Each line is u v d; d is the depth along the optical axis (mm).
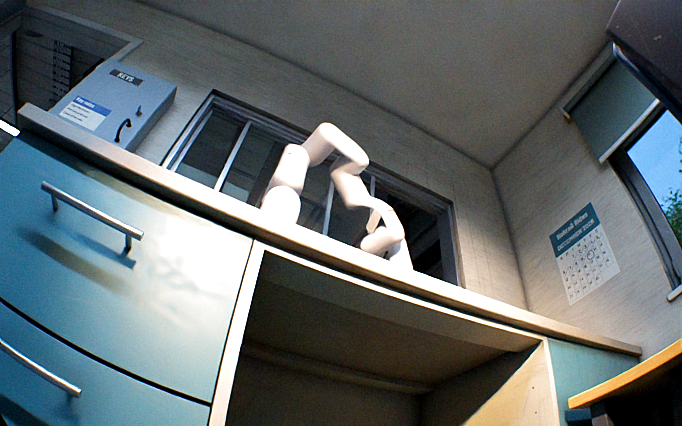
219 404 354
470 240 1736
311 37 1841
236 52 1757
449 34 1769
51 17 1206
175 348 370
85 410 259
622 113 1395
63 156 421
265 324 750
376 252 1106
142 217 449
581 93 1680
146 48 1423
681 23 148
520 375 733
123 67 1158
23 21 1177
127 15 1507
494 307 671
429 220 2918
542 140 1996
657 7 169
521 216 1954
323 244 561
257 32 1823
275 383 853
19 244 312
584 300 1335
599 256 1348
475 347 785
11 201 331
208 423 338
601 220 1406
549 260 1633
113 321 344
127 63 1301
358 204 1119
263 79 1714
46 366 259
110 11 1457
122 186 457
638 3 189
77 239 373
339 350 821
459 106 2080
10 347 215
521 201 1999
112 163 449
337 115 1830
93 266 367
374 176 1746
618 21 216
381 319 693
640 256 1135
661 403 685
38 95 3861
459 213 1834
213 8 1710
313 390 891
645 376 467
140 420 291
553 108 1980
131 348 338
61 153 421
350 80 2019
